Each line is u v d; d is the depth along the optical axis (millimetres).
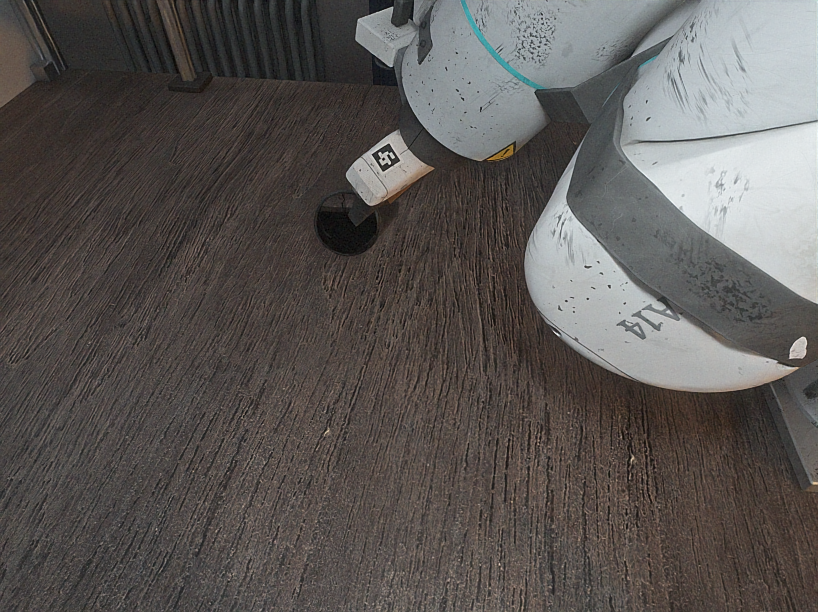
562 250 175
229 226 684
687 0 228
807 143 123
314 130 848
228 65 1616
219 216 698
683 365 187
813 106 121
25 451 470
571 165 193
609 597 393
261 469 460
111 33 1736
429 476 456
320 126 857
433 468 461
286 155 798
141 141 823
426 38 299
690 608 388
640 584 399
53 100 912
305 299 597
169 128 850
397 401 507
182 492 445
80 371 529
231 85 954
